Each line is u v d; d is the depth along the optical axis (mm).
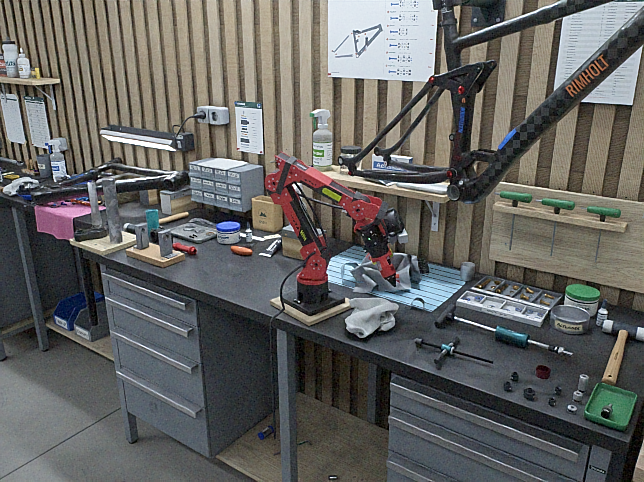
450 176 1569
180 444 2523
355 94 2076
